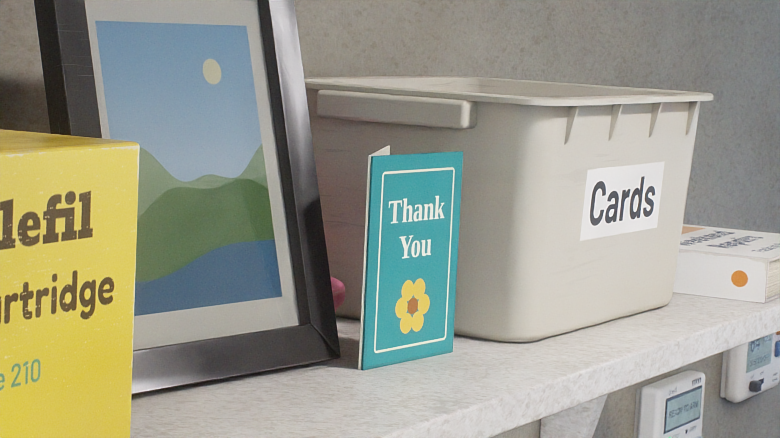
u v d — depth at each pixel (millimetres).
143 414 822
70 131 838
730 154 1899
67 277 719
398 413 849
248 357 907
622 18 1634
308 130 963
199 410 835
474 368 966
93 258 733
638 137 1120
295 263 950
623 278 1135
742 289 1249
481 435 882
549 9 1508
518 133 1020
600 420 1679
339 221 1091
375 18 1278
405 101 1039
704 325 1140
